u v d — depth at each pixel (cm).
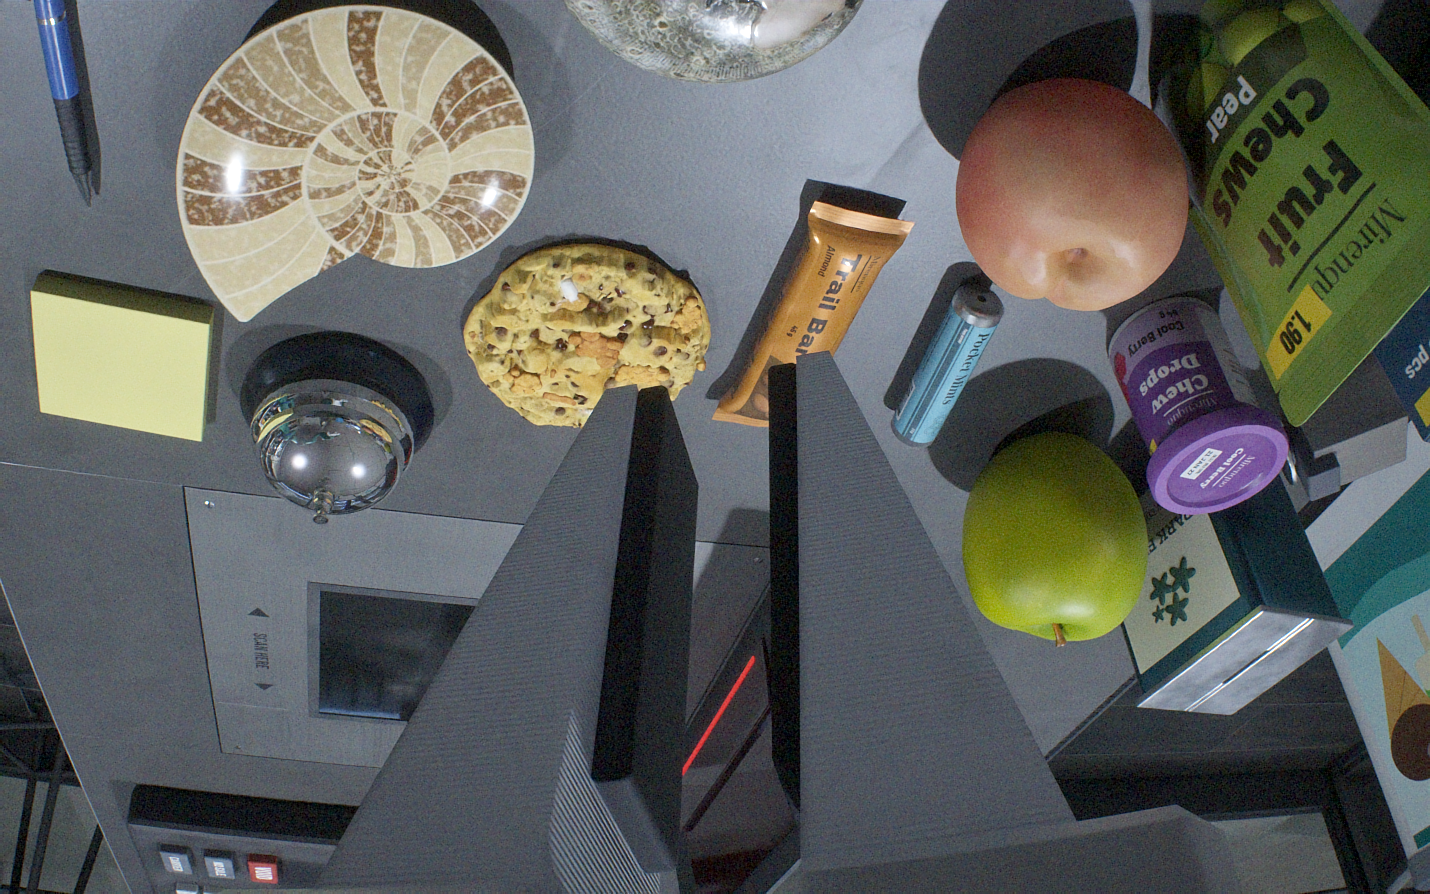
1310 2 35.4
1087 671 76.5
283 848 80.4
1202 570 53.9
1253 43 35.9
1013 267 38.3
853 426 6.9
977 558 52.7
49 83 35.6
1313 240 33.6
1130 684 290.4
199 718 71.2
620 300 45.5
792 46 37.2
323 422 45.4
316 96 36.0
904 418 51.9
